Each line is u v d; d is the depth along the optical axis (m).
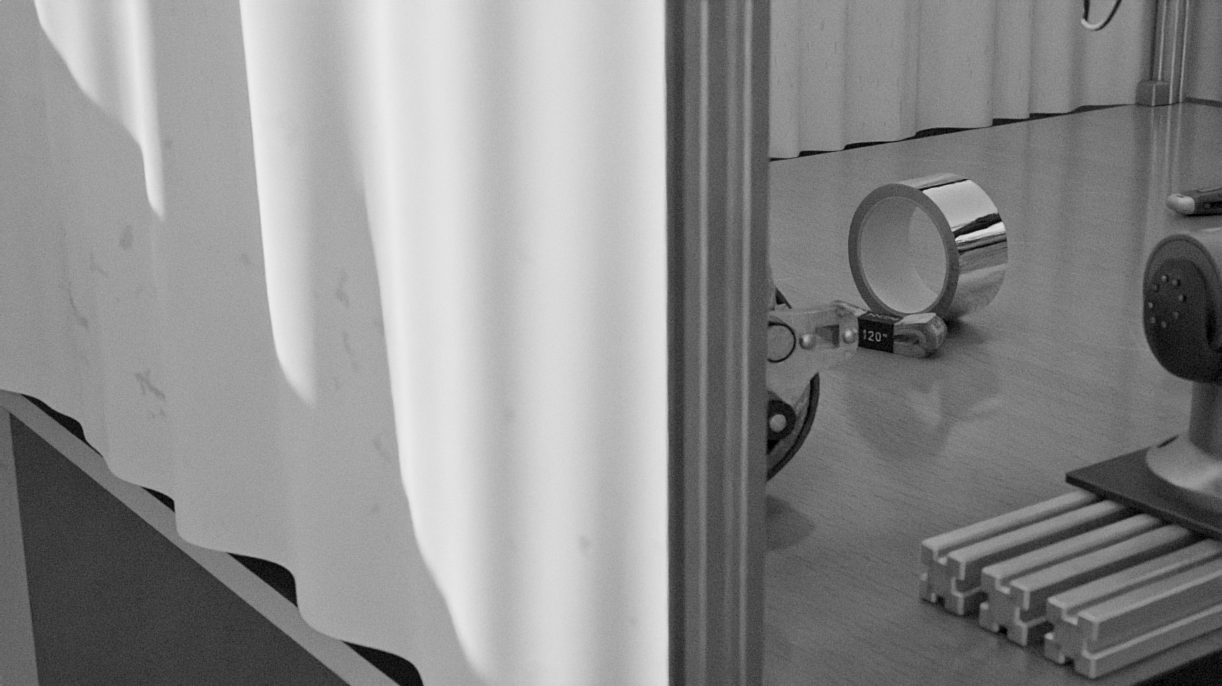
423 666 0.837
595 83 0.636
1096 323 1.384
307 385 0.864
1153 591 0.861
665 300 0.634
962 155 1.989
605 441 0.670
